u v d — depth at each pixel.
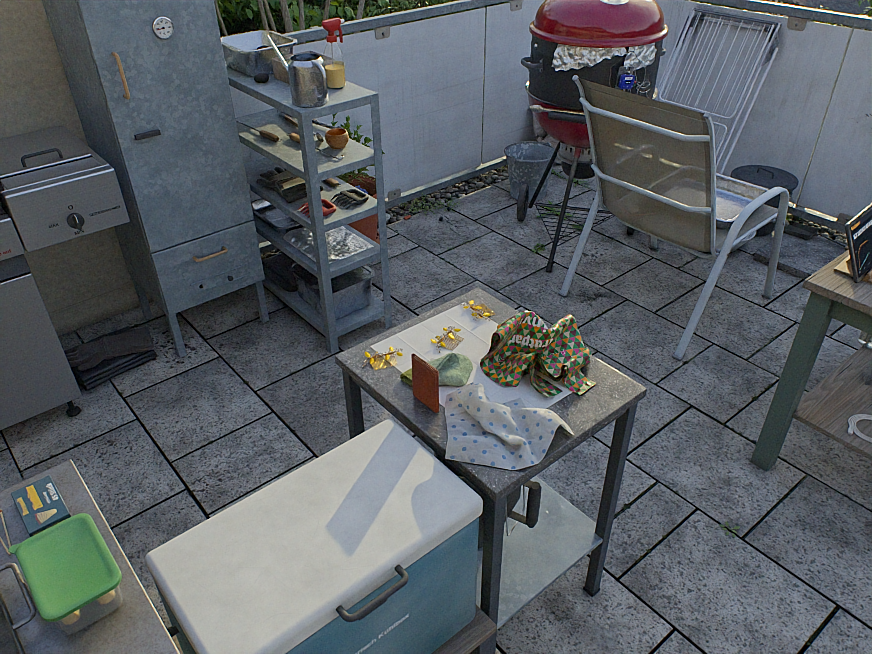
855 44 3.233
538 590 1.699
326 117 3.382
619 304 3.163
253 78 2.603
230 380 2.749
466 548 1.345
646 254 3.513
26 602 1.044
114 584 1.022
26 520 1.176
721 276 3.327
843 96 3.355
